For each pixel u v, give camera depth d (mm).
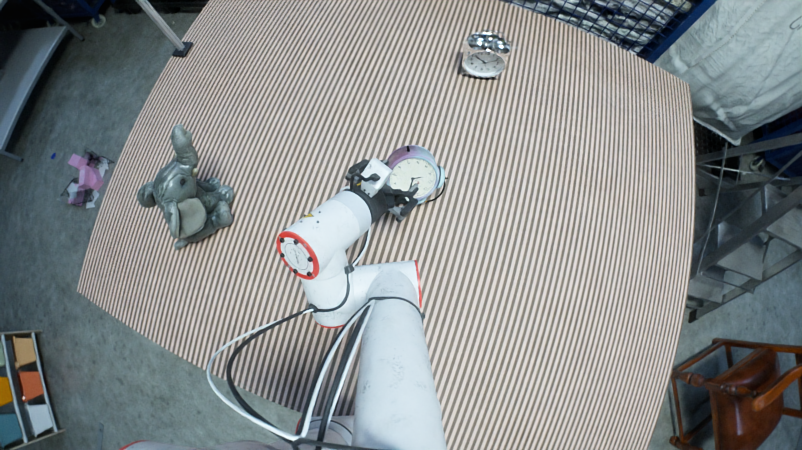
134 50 1720
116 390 1313
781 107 926
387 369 277
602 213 766
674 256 745
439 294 730
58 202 1513
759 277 965
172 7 1706
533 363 700
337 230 467
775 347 946
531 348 707
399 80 829
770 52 763
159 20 710
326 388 690
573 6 1034
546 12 1092
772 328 1368
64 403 1275
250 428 1309
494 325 717
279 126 805
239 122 808
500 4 890
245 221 759
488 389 690
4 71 1503
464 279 736
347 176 608
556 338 710
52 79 1713
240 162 787
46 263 1437
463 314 722
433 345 710
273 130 803
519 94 825
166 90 835
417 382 265
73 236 1472
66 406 1272
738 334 1371
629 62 860
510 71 839
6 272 1417
